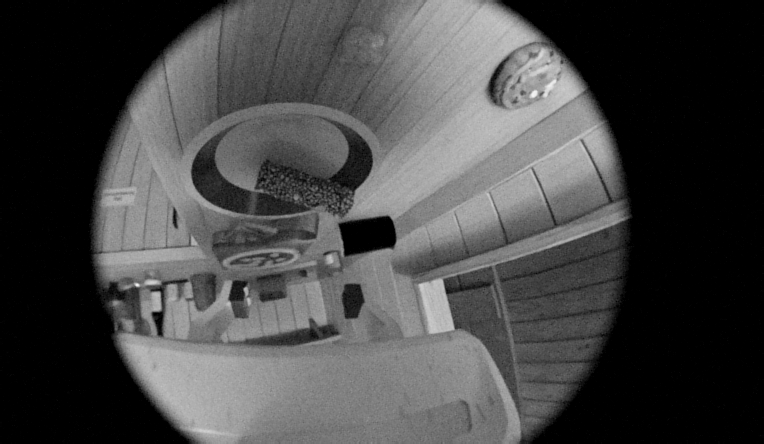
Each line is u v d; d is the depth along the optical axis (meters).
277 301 1.217
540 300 0.926
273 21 0.118
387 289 0.749
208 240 0.490
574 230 0.259
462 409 0.082
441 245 0.539
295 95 0.193
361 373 0.089
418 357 0.100
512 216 0.377
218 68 0.140
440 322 0.600
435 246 0.556
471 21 0.138
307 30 0.133
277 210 0.286
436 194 0.522
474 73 0.198
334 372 0.087
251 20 0.112
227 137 0.170
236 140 0.189
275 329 1.157
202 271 0.770
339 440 0.066
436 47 0.165
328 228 0.617
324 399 0.076
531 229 0.345
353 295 0.136
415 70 0.190
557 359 0.818
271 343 1.120
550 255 0.887
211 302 0.805
